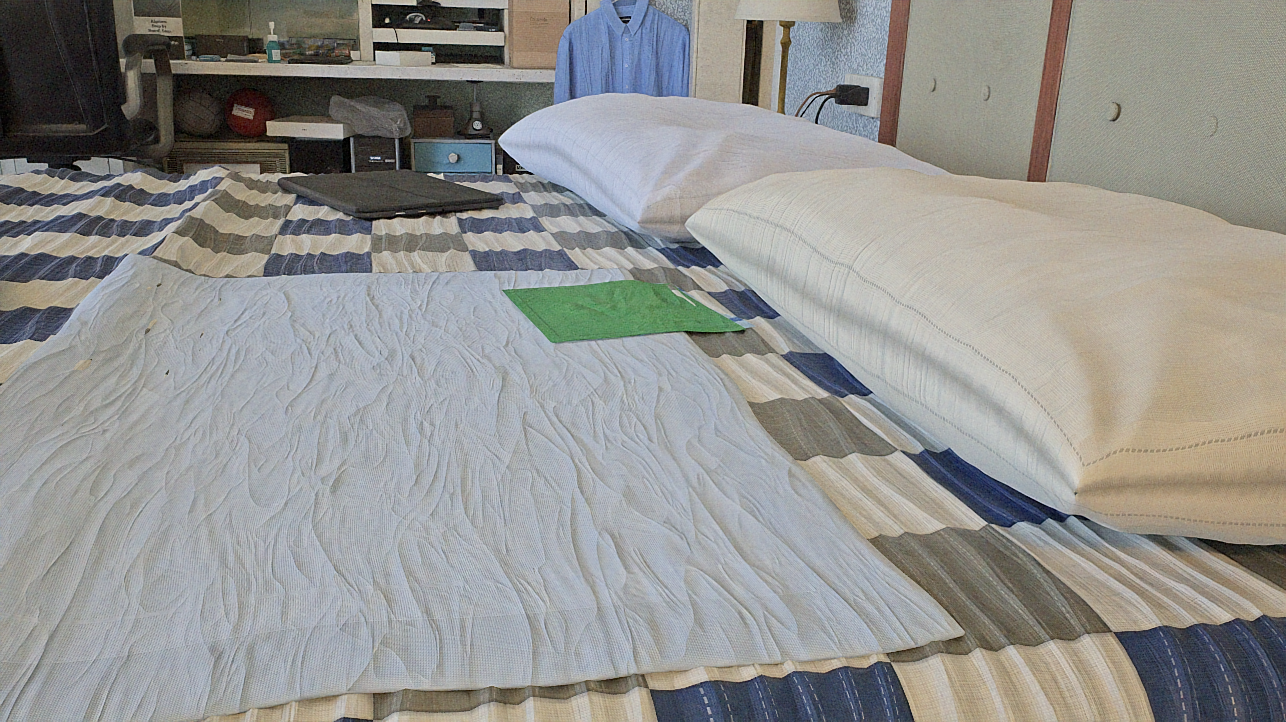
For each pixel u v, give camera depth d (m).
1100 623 0.467
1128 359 0.478
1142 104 1.181
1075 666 0.445
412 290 0.988
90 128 2.892
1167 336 0.488
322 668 0.413
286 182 1.500
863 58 2.086
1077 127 1.300
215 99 3.967
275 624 0.444
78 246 1.130
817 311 0.750
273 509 0.546
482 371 0.769
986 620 0.468
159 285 0.923
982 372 0.514
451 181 1.670
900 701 0.424
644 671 0.421
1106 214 0.857
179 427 0.648
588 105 1.496
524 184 1.664
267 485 0.573
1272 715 0.451
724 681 0.421
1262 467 0.453
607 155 1.267
